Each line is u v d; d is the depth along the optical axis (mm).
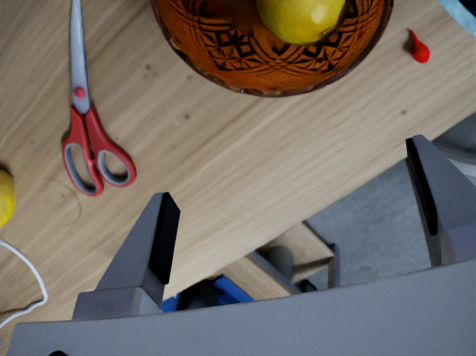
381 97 388
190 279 545
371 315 80
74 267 570
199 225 496
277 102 406
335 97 395
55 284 598
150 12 376
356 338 78
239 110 416
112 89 422
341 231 1611
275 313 88
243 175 453
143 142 449
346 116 403
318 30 274
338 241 1638
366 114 399
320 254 1597
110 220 513
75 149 467
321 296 87
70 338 99
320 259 1610
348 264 1691
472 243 95
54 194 506
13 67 423
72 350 97
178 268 538
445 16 338
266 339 84
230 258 516
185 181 467
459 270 80
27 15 390
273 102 407
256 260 1226
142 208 496
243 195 466
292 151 431
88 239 536
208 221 491
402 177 1456
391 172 1452
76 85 416
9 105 449
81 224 524
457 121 386
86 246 544
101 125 441
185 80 407
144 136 446
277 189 456
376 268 1684
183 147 446
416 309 78
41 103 442
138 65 405
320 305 86
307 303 87
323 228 1615
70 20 389
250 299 1267
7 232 558
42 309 641
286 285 1266
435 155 121
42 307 638
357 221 1578
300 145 426
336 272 1529
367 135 410
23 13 389
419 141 127
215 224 492
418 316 77
